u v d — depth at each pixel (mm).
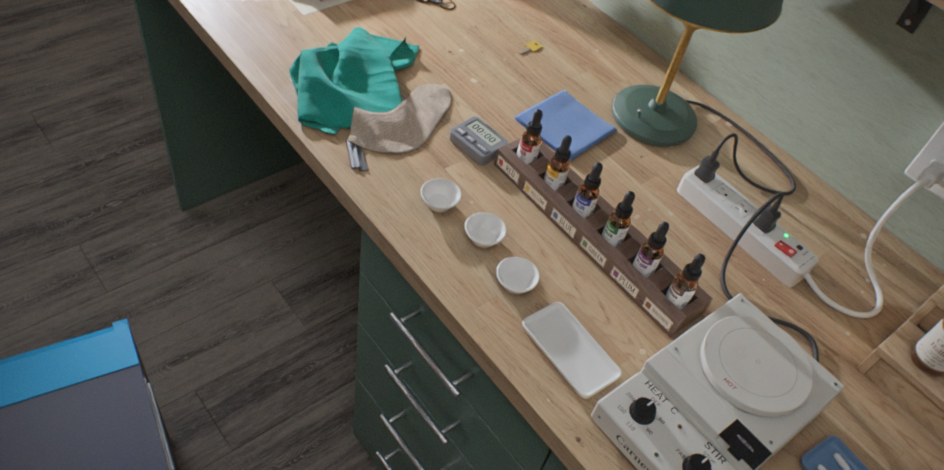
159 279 2081
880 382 1054
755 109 1370
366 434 1687
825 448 985
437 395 1264
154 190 2271
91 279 2053
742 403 908
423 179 1195
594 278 1115
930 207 1193
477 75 1372
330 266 2182
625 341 1053
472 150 1224
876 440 1007
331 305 2101
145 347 1949
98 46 2635
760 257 1172
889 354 1022
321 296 2115
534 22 1497
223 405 1878
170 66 1877
